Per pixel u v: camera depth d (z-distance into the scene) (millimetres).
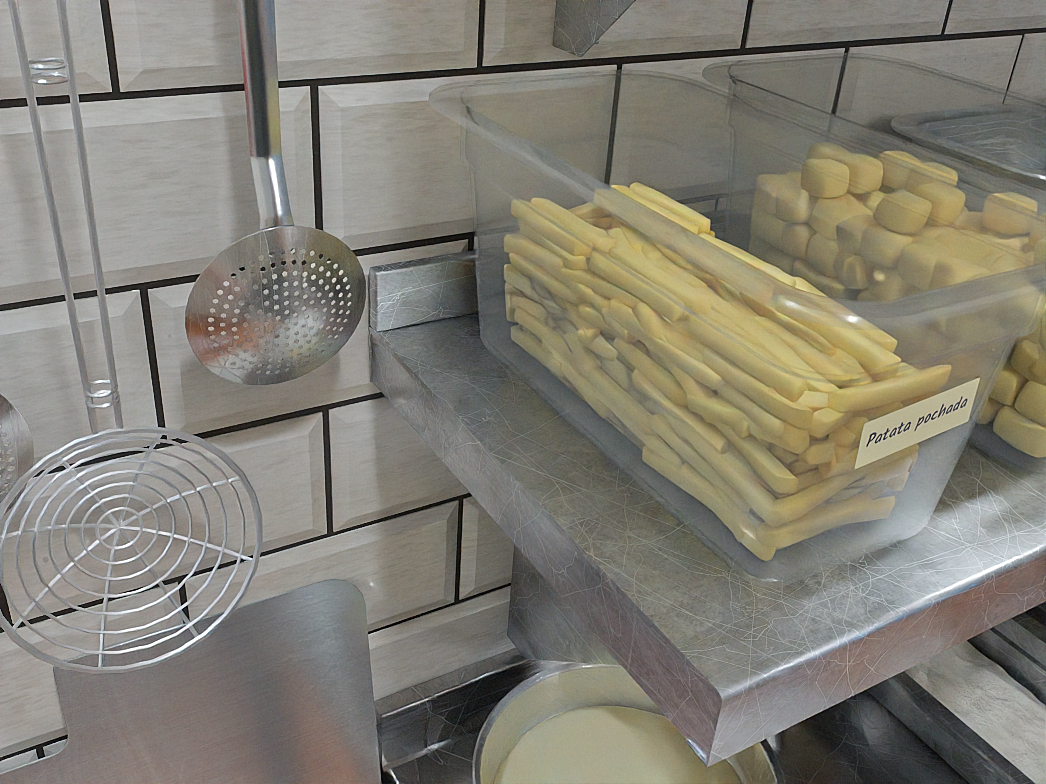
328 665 742
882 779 845
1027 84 867
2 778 641
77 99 448
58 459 524
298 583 709
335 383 647
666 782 770
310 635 726
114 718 668
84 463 589
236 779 733
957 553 477
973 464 545
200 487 582
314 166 577
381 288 616
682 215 576
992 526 498
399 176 602
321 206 590
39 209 508
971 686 907
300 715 744
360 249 617
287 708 736
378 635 778
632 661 447
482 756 735
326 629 731
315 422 655
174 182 536
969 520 501
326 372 640
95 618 638
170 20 498
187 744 702
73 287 537
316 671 739
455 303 650
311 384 638
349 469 685
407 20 560
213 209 554
